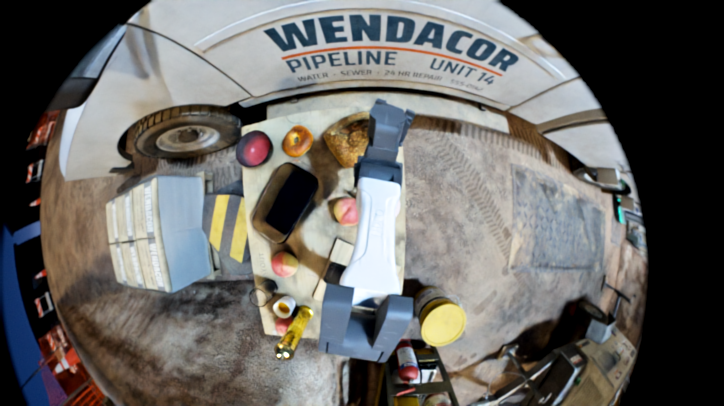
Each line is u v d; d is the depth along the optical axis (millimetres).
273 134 535
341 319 200
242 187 1306
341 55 415
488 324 1386
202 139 1074
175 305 1648
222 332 1350
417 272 1380
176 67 283
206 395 947
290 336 537
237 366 1171
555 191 846
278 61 429
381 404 1539
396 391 1068
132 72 171
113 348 1190
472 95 500
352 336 233
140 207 960
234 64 389
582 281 944
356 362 1545
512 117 772
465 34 151
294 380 1092
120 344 1276
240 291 1587
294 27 257
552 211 920
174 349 1260
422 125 1033
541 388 914
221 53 307
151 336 1380
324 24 251
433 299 1173
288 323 668
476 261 1258
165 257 1079
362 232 231
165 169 1460
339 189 563
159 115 570
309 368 1152
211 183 1418
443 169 1111
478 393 1647
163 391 932
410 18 173
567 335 1168
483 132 924
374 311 278
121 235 1088
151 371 1047
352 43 343
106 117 286
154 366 1099
